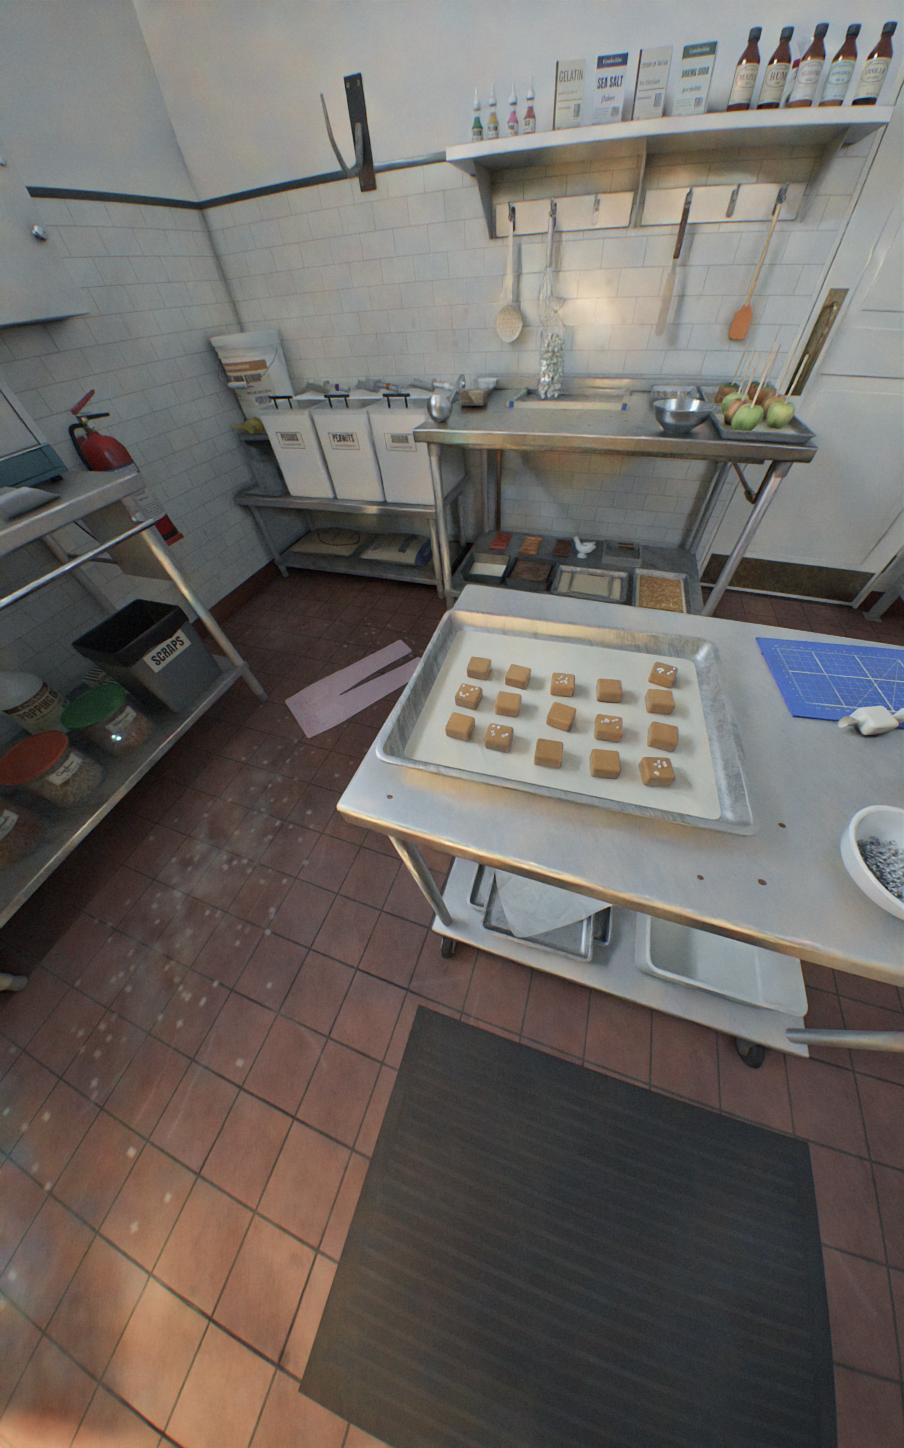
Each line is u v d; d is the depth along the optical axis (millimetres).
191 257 1475
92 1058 854
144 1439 505
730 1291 599
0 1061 848
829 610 1865
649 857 296
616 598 1619
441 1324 595
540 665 440
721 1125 743
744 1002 693
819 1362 537
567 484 1865
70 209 1103
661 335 1370
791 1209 658
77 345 1219
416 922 1033
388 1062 841
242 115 1225
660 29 896
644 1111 764
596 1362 559
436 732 382
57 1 900
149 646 1135
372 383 1693
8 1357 553
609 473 1772
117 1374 552
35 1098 804
